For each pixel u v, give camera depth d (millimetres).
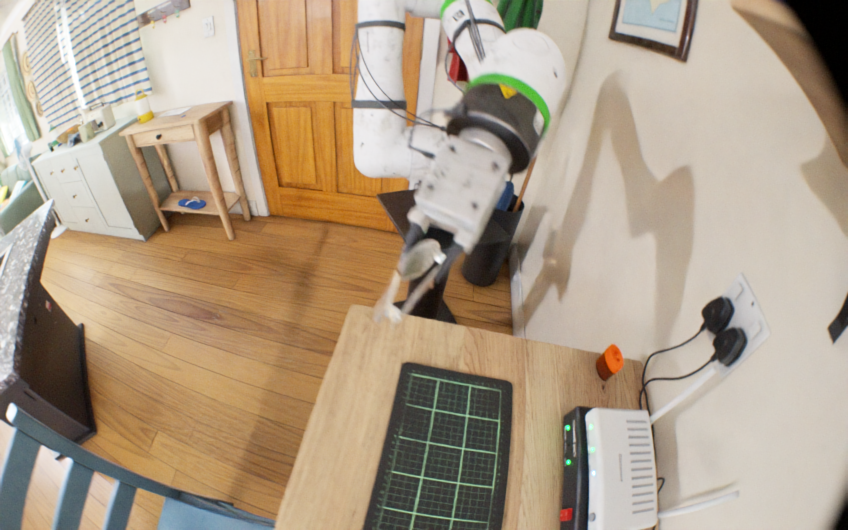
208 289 1547
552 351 506
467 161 273
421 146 657
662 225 479
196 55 1140
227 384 1222
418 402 444
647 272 529
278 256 1714
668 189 451
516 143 264
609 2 508
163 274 1611
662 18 297
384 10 465
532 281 1334
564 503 330
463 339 518
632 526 240
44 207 925
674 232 437
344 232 1860
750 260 233
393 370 479
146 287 1543
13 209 1428
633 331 556
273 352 1334
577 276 892
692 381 342
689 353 364
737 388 233
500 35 408
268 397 1201
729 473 195
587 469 328
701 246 356
